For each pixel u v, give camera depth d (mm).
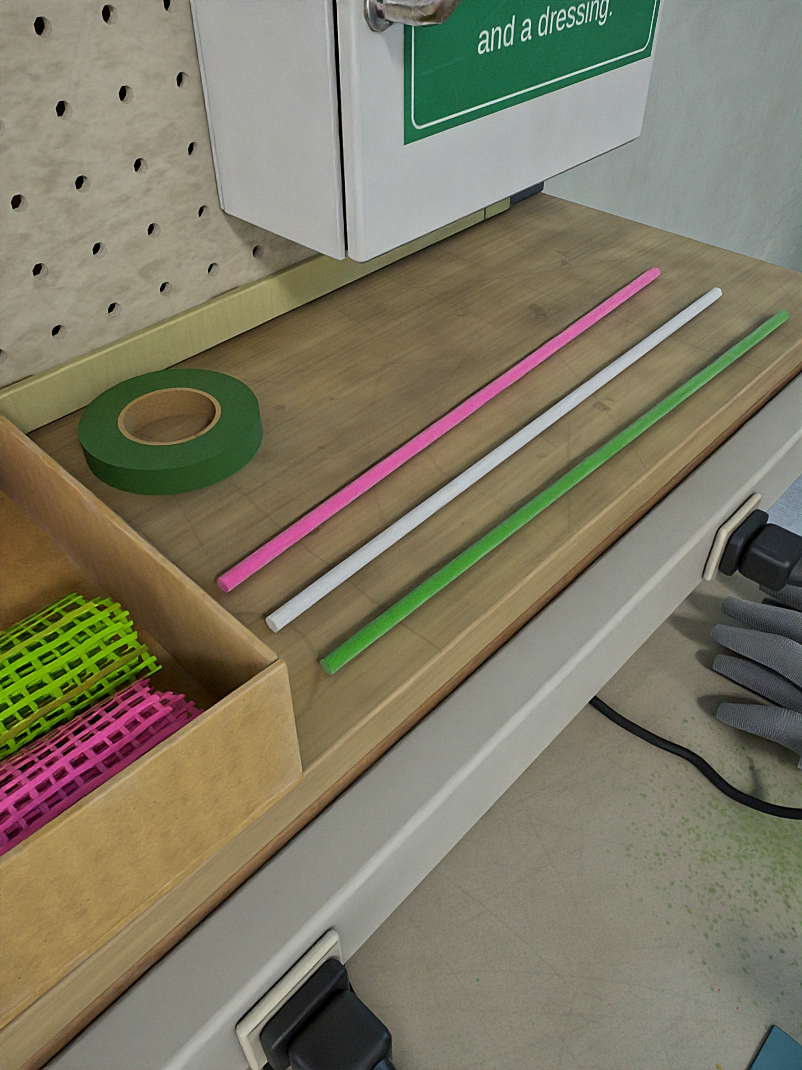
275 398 362
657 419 344
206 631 215
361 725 240
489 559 288
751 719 458
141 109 315
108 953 196
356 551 283
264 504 310
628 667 506
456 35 297
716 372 370
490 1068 351
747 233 936
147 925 203
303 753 232
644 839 425
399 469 325
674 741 468
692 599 547
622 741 468
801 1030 361
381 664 255
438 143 316
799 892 405
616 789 446
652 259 463
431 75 297
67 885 173
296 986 216
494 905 401
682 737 470
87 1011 202
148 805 180
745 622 498
